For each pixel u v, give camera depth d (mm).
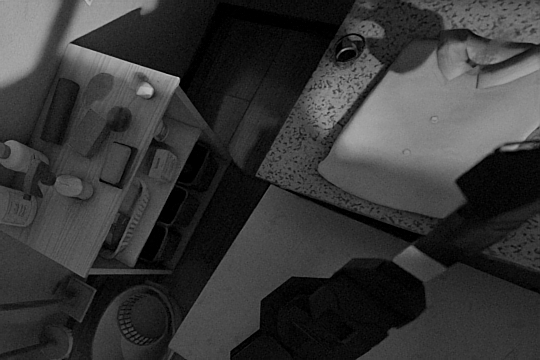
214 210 1931
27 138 1293
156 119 1136
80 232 1227
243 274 1186
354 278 701
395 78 916
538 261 842
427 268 620
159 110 1133
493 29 873
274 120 1837
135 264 1682
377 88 927
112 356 2022
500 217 526
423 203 886
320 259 1112
